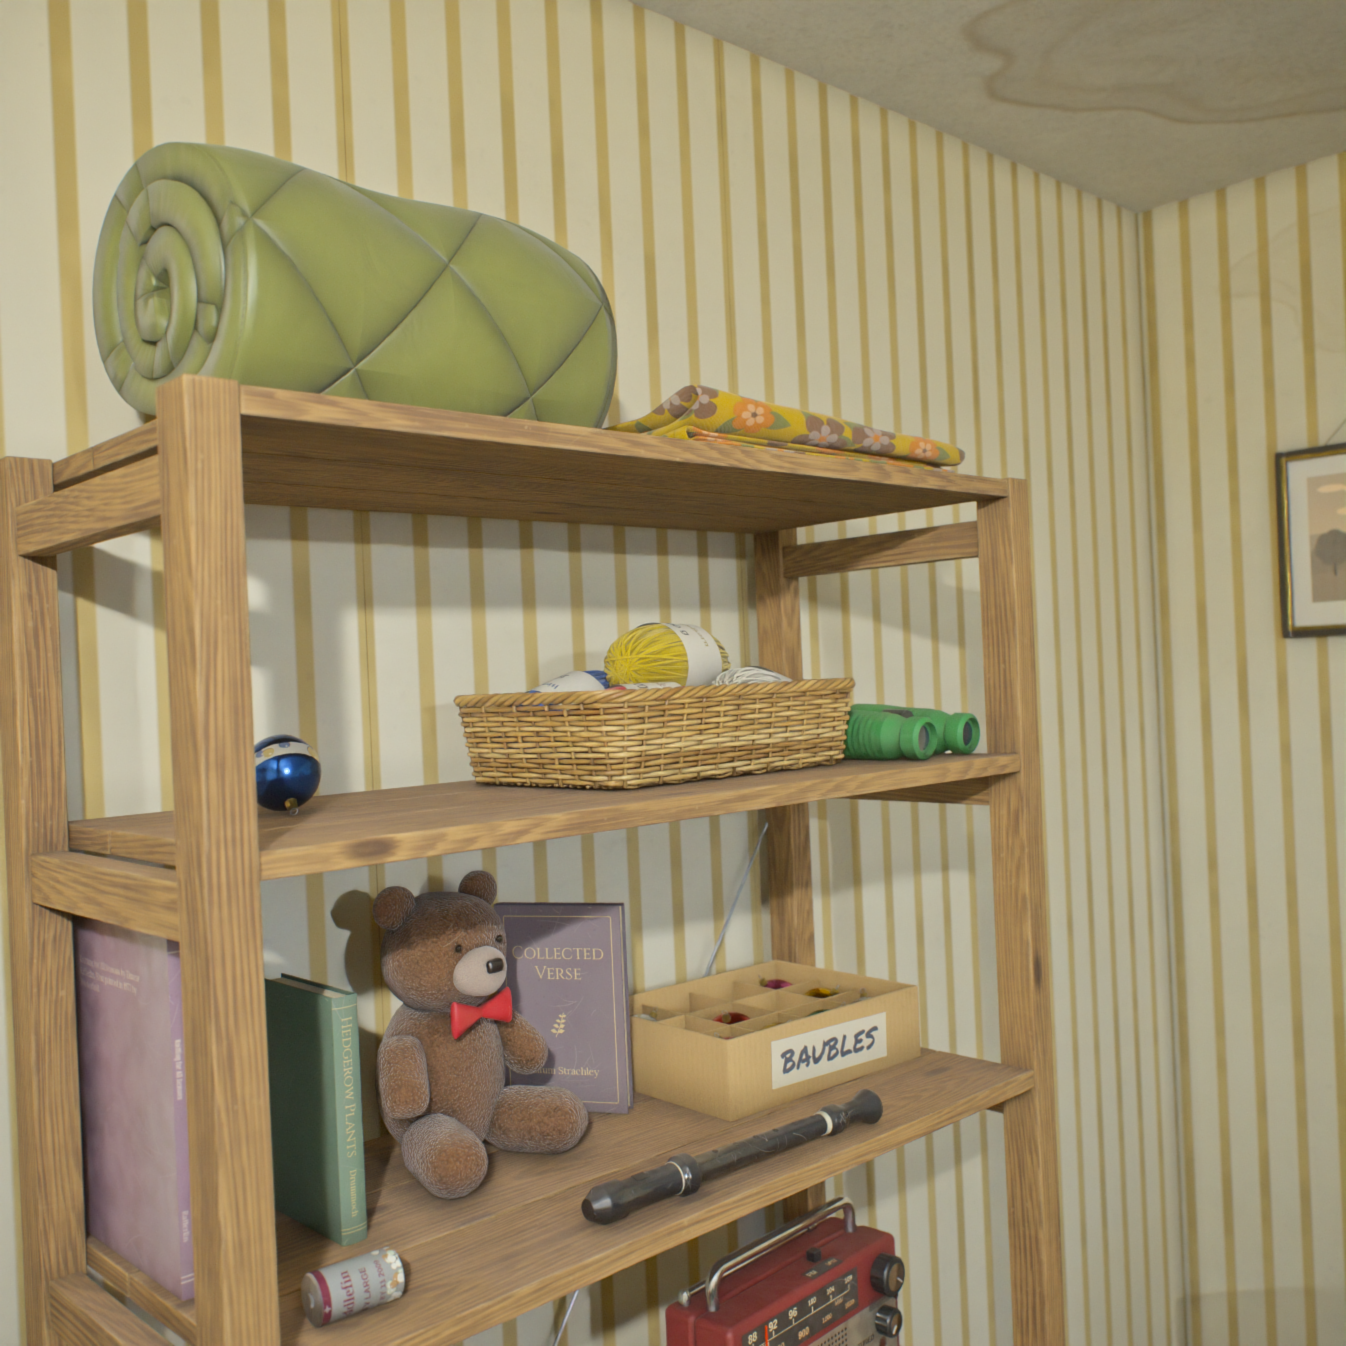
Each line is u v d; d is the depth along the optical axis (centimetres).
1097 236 225.0
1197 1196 232.4
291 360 90.2
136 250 95.9
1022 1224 137.6
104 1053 101.3
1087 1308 212.3
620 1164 114.6
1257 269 220.0
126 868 89.4
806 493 126.8
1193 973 231.7
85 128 111.4
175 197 91.0
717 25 160.3
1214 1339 230.9
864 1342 135.1
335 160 127.2
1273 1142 222.5
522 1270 94.7
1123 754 225.6
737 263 164.7
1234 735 225.2
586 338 108.0
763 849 164.6
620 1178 111.4
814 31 162.9
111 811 111.1
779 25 161.0
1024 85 180.8
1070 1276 209.2
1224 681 226.1
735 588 162.7
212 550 78.3
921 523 188.8
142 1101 96.2
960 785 142.1
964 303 197.8
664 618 154.5
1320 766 215.2
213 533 78.4
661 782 113.4
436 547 133.6
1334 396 211.9
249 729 79.5
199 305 90.2
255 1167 78.9
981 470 199.4
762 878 164.4
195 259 89.9
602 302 110.7
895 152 187.4
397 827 90.2
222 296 88.8
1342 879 213.3
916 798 146.3
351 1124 100.7
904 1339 180.5
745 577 164.0
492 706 127.9
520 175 142.3
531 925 130.1
